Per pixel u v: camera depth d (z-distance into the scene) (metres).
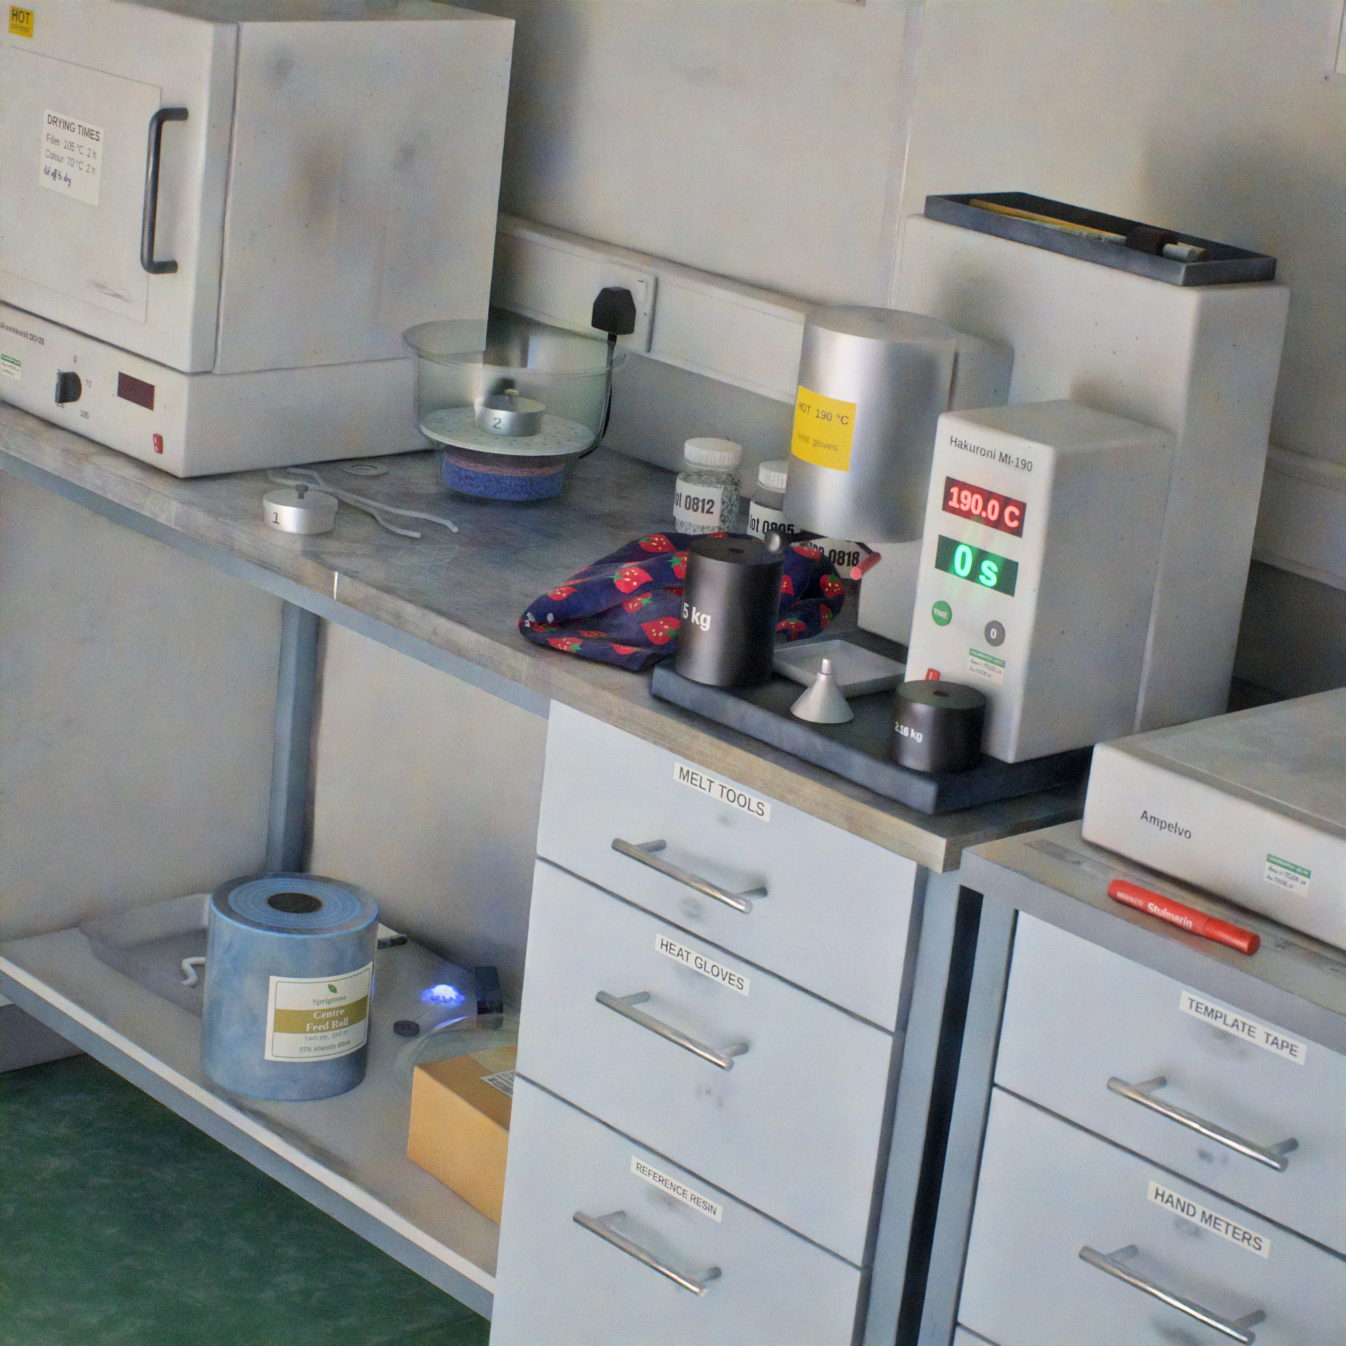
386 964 4.053
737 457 3.413
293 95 3.408
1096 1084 2.574
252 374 3.477
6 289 3.661
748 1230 2.897
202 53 3.330
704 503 3.407
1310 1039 2.382
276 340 3.485
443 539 3.332
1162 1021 2.516
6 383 3.684
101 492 3.474
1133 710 2.821
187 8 3.410
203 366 3.431
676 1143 2.954
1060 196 3.240
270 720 4.259
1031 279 2.854
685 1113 2.940
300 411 3.534
